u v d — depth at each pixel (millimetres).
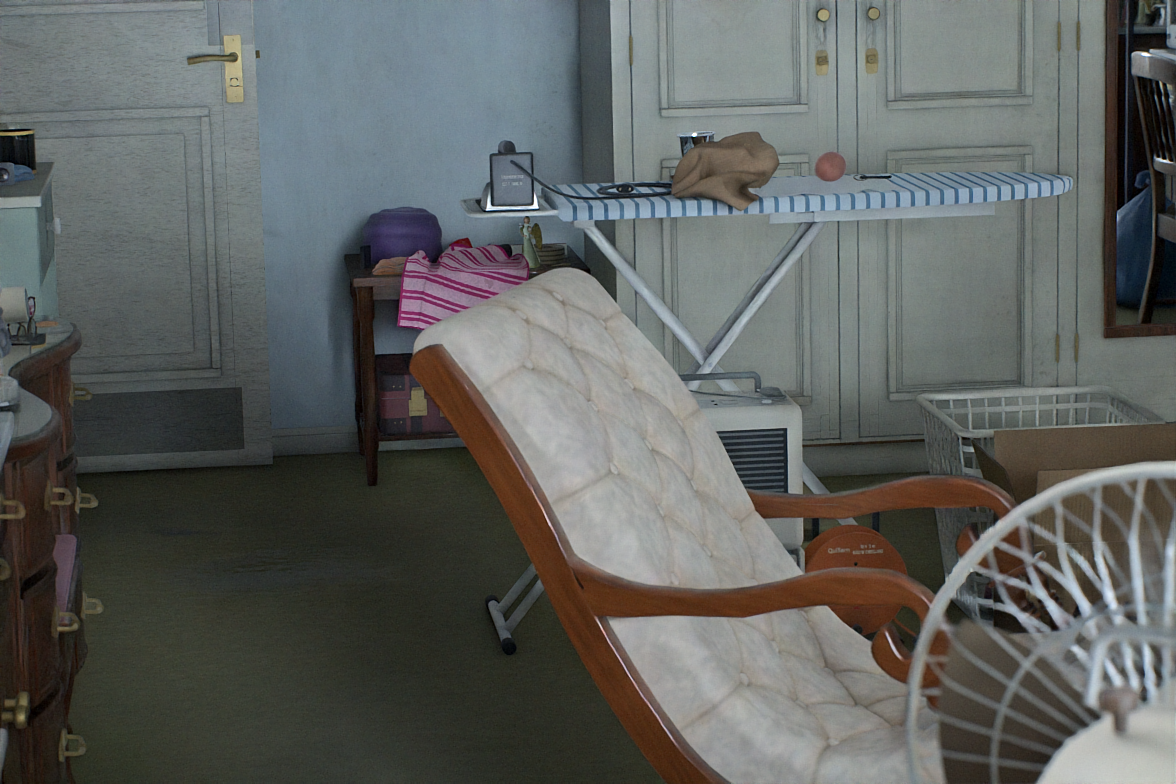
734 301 7345
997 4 7296
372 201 7820
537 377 4213
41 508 4367
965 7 7288
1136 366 7503
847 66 7280
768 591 4050
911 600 3993
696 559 4317
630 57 7205
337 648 6024
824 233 7346
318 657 5962
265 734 5462
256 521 7150
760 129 7281
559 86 7827
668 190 6021
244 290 7668
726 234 7313
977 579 6005
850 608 5929
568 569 4134
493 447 4135
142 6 7502
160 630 6192
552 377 4256
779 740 4138
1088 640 4391
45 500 4365
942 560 6620
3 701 3871
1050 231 7415
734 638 4264
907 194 5902
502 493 4143
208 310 7665
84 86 7529
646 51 7214
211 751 5369
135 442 7701
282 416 7889
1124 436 5791
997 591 5771
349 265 7608
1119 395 6220
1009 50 7320
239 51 7558
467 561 6712
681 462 4449
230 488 7516
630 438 4323
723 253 7320
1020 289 7431
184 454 7722
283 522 7133
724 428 5803
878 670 4534
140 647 6066
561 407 4197
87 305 7618
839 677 4444
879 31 7275
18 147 6296
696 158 5888
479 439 4139
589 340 4453
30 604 4319
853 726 4252
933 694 4015
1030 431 5776
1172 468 1824
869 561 5917
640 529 4187
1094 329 7473
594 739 5386
